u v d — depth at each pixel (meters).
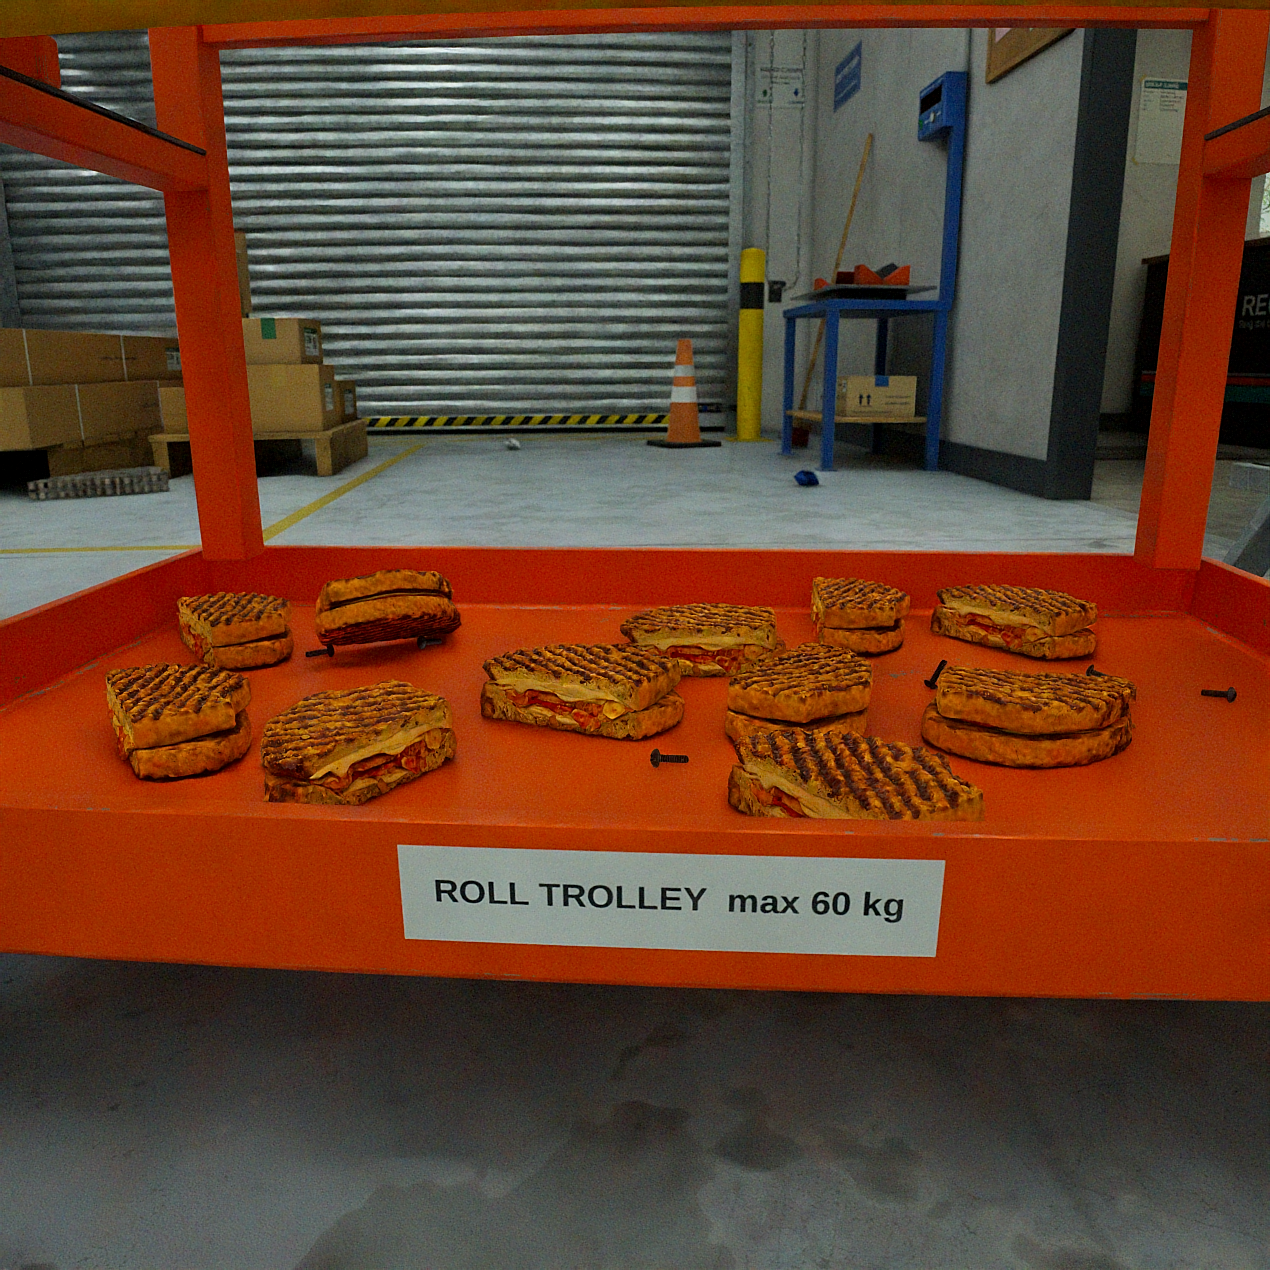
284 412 3.225
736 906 0.359
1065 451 2.589
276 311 4.919
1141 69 4.924
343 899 0.370
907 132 3.625
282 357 3.202
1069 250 2.480
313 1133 0.460
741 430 4.641
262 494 2.804
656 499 2.640
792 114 4.877
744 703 0.570
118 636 0.766
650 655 0.618
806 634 0.814
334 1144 0.454
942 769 0.441
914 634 0.812
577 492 2.792
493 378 5.076
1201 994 0.357
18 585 1.645
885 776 0.443
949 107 3.059
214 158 0.764
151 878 0.374
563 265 4.951
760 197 4.975
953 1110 0.473
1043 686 0.561
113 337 3.479
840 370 4.614
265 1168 0.439
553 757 0.561
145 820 0.367
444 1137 0.459
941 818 0.410
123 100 4.604
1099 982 0.358
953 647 0.775
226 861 0.370
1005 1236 0.401
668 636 0.695
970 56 3.041
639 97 4.768
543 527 2.195
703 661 0.699
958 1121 0.466
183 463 3.341
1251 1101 0.473
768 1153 0.448
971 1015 0.544
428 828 0.359
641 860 0.356
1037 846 0.345
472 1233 0.406
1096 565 0.857
